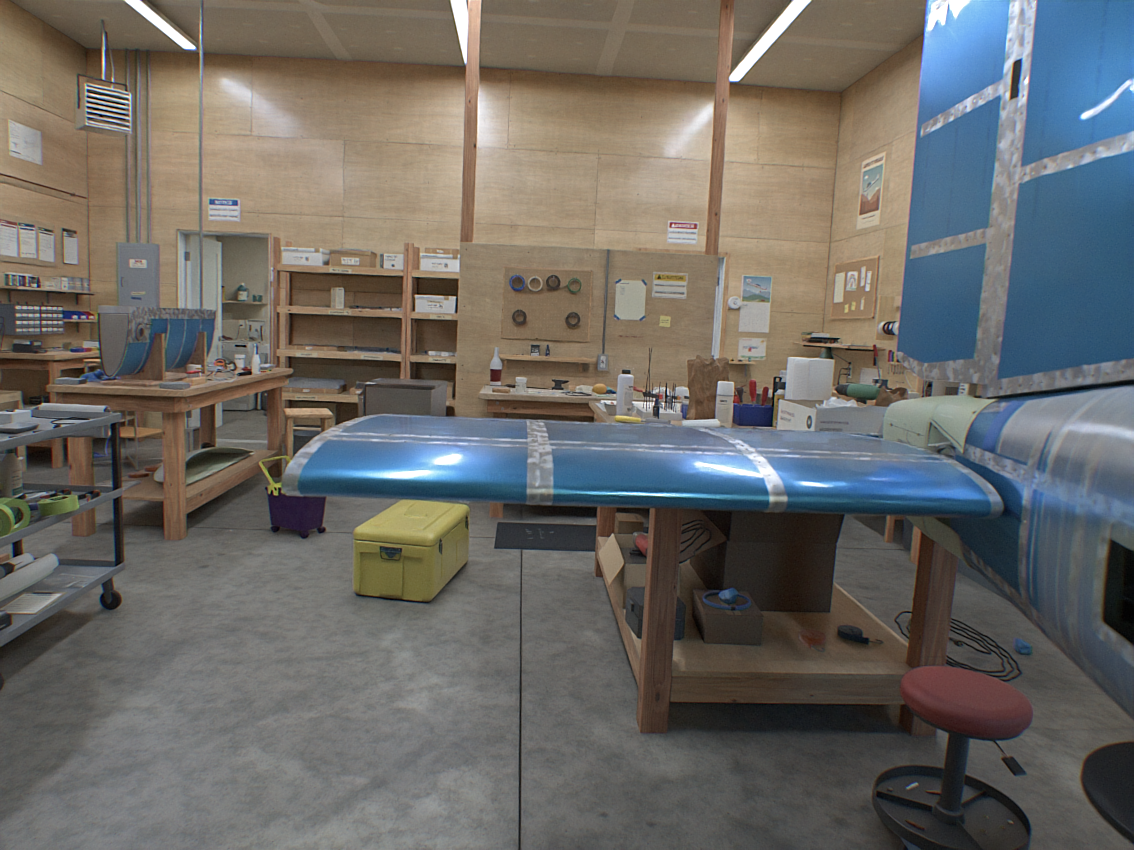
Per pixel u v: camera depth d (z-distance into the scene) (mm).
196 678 2700
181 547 4176
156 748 2251
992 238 1389
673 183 7490
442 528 3650
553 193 7449
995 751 2446
